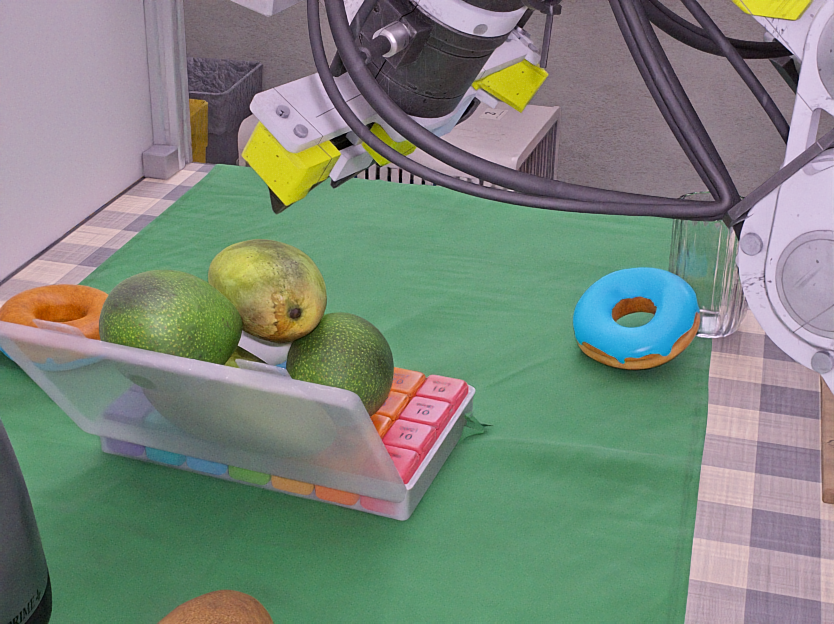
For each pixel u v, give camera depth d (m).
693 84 2.750
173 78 1.288
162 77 1.299
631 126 2.824
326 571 0.736
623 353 0.935
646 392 0.928
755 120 2.748
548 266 1.125
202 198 1.259
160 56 1.290
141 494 0.802
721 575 0.739
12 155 1.074
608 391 0.928
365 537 0.766
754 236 0.436
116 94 1.236
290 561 0.744
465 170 0.429
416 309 1.044
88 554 0.746
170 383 0.705
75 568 0.734
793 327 0.427
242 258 0.771
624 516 0.789
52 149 1.135
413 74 0.523
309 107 0.513
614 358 0.941
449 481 0.821
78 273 1.099
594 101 2.822
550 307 1.052
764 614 0.708
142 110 1.293
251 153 0.512
